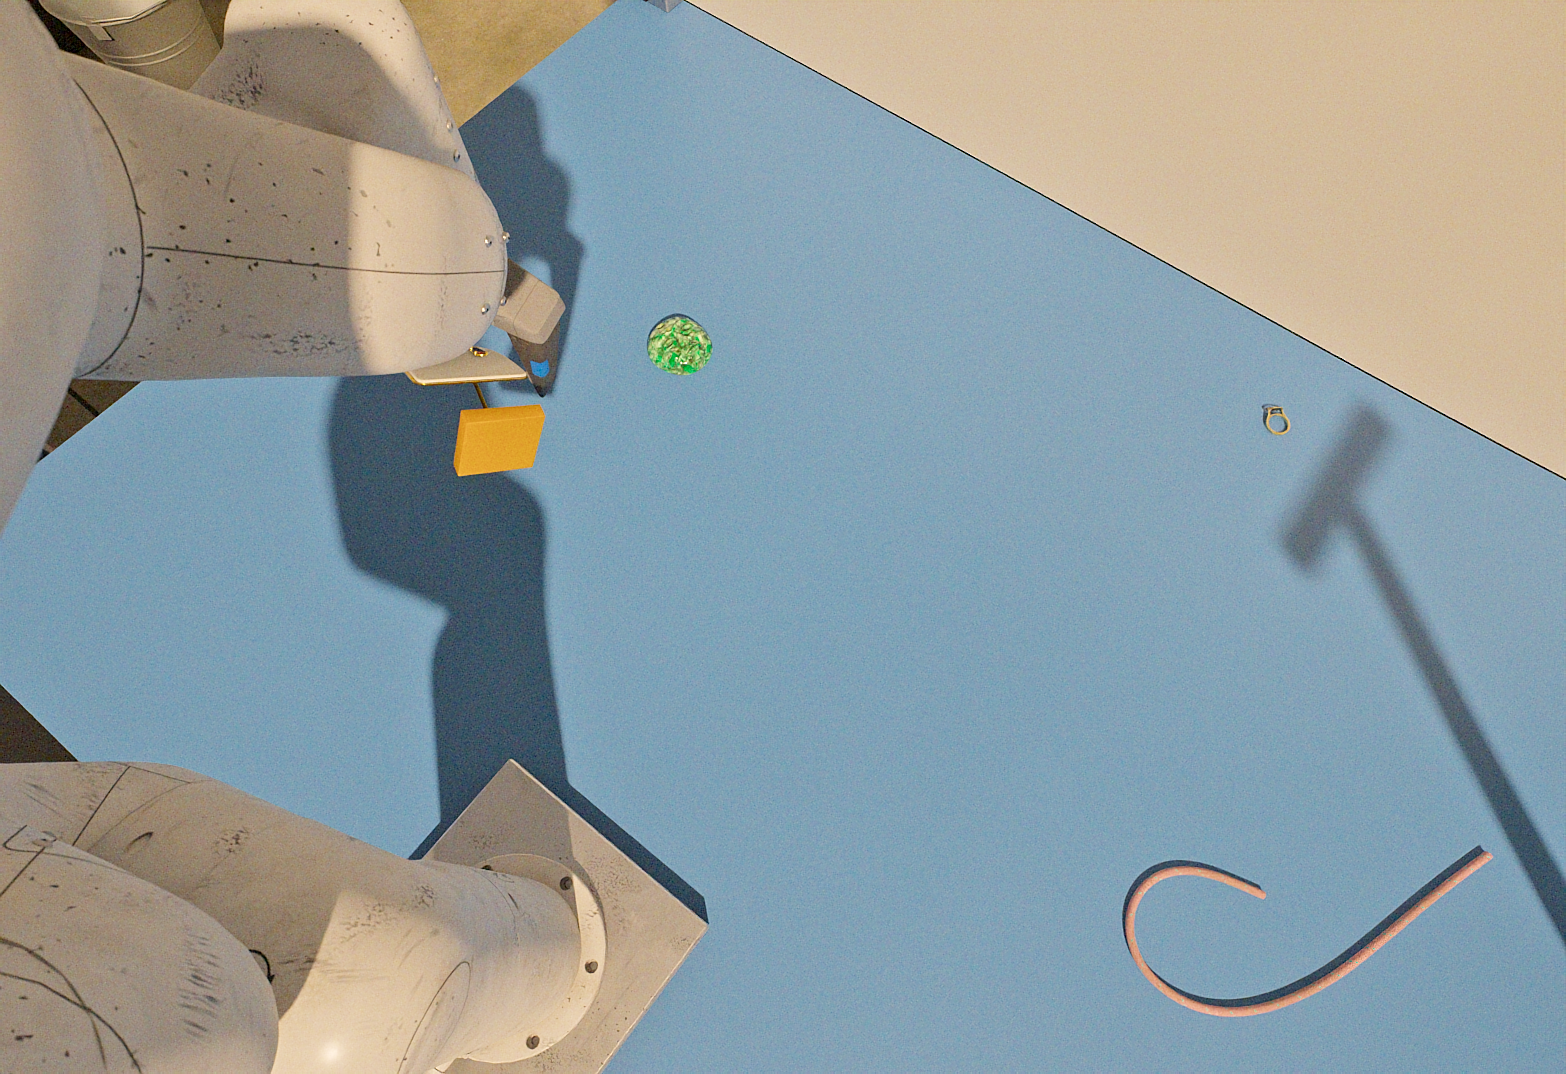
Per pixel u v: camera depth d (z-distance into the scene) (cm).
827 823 63.3
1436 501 73.8
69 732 65.3
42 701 66.2
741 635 68.7
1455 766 65.2
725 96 91.4
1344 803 64.1
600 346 79.1
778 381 77.8
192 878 30.7
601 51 93.8
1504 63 56.4
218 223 24.1
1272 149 69.2
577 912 58.2
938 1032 58.2
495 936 40.6
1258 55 64.7
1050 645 68.6
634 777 64.5
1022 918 60.9
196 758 64.7
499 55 223.5
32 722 118.7
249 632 68.5
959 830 63.2
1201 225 78.1
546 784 64.2
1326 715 66.6
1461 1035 58.4
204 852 31.5
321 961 29.6
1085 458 75.1
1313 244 72.9
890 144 88.9
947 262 83.1
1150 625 69.3
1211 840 63.0
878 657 68.2
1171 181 76.7
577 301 81.0
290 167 25.4
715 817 63.4
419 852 62.3
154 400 76.5
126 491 73.1
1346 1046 58.0
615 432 75.7
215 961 23.9
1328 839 63.1
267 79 34.3
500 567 70.8
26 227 12.3
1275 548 72.0
